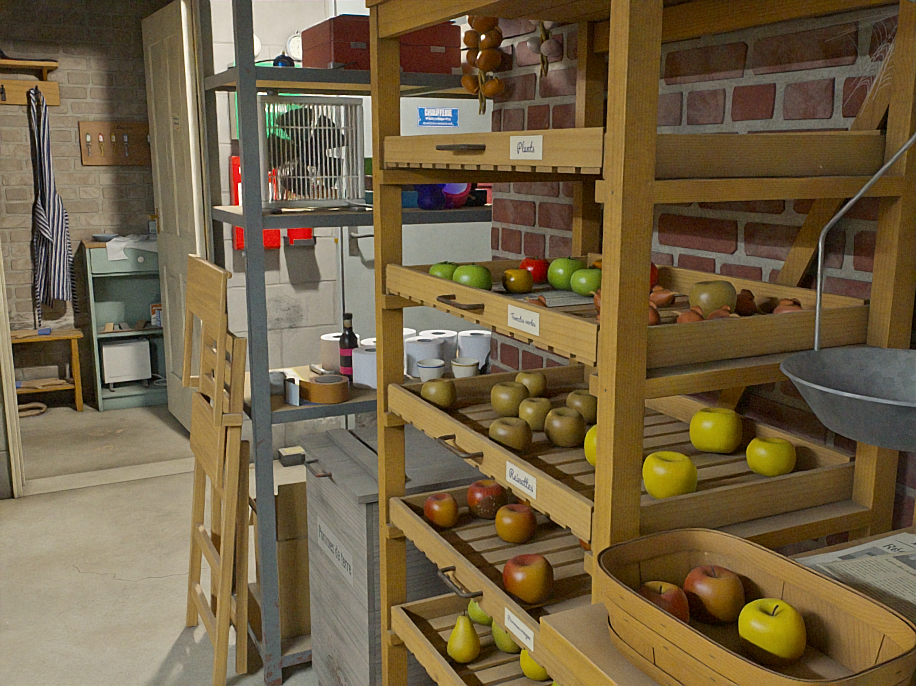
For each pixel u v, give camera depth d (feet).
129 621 8.981
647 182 3.369
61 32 15.636
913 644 2.654
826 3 4.289
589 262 6.193
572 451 4.898
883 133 4.066
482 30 7.077
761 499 4.103
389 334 5.731
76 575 9.958
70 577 9.912
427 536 5.373
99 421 15.632
